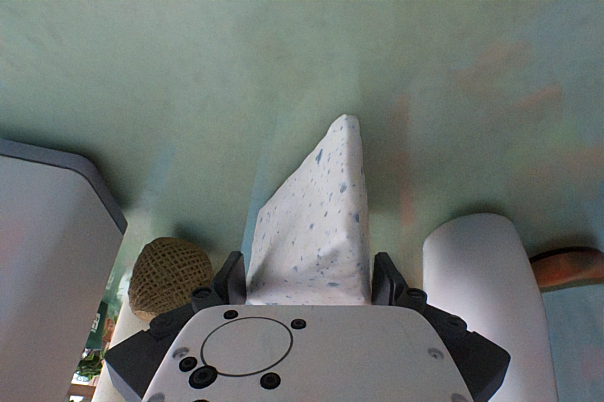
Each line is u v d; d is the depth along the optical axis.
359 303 0.166
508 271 0.167
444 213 0.218
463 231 0.191
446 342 0.120
